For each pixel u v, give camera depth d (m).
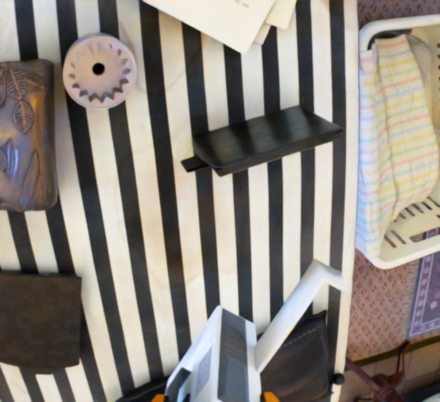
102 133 0.371
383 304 1.551
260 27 0.368
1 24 0.324
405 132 1.195
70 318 0.402
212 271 0.433
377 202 1.098
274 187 0.420
